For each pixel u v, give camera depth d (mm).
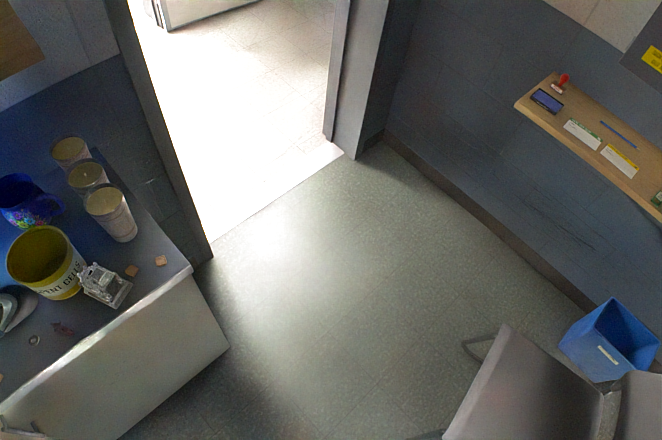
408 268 1938
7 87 712
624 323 1662
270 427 1511
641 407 1031
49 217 831
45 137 855
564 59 1325
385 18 1495
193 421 1483
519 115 1596
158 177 1236
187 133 2183
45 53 728
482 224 2131
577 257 1788
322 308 1780
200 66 2473
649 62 1033
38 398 792
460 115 1819
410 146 2197
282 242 1920
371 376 1659
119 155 1061
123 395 1120
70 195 896
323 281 1846
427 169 2196
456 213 2145
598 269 1734
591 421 1212
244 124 2268
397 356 1715
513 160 1749
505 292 1941
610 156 1181
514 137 1676
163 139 1126
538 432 1177
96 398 1003
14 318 714
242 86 2424
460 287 1923
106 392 1024
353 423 1558
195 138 2172
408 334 1771
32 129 817
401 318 1805
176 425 1467
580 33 1232
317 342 1701
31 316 747
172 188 1322
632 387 1091
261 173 2110
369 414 1583
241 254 1860
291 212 2012
